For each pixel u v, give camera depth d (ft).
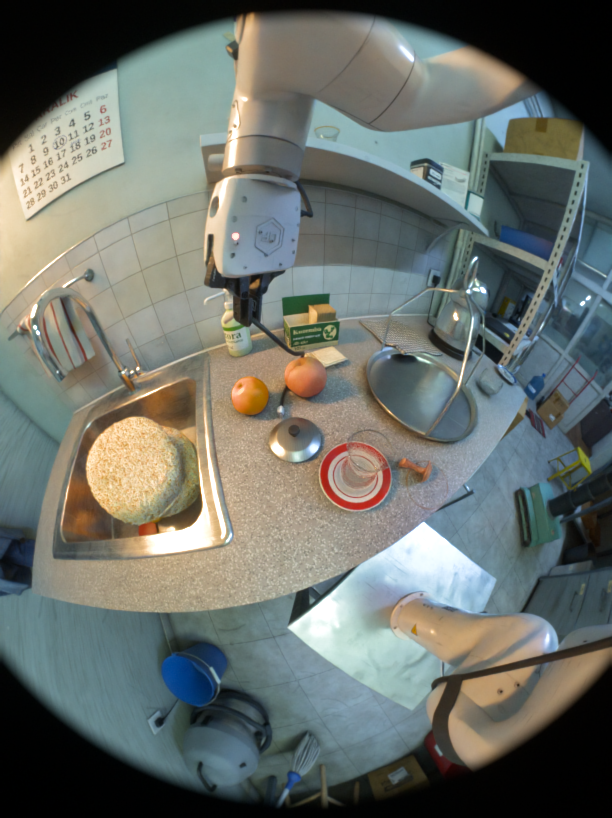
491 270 2.146
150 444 0.970
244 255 0.432
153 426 1.063
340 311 1.997
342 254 1.475
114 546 0.524
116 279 0.777
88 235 0.394
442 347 1.718
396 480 0.892
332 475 0.897
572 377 3.143
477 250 1.722
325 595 0.923
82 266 0.507
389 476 0.861
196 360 1.588
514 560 1.845
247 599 0.519
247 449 1.021
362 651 0.565
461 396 1.277
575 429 3.932
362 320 2.029
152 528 1.049
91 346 0.878
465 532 2.727
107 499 0.598
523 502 2.727
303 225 1.152
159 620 1.372
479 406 1.222
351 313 2.067
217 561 0.623
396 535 0.706
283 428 1.054
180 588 0.495
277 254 0.516
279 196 0.334
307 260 1.432
